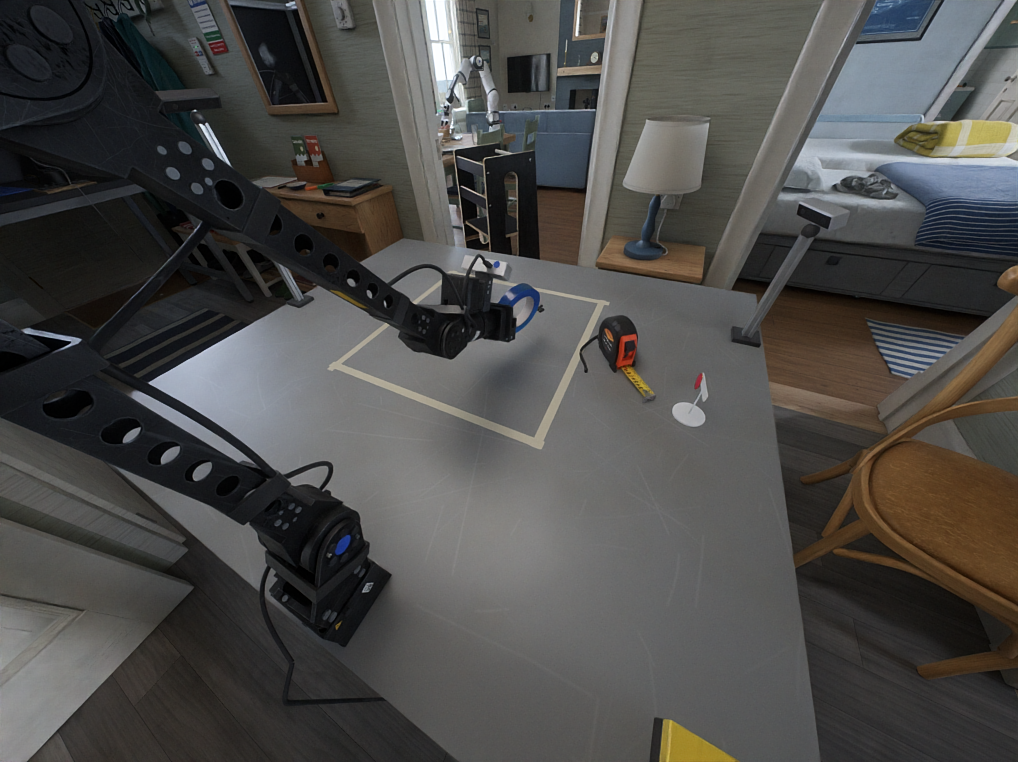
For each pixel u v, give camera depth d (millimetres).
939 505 697
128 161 153
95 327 2349
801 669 357
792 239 2039
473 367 759
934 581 668
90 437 165
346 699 489
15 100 111
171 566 1124
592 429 612
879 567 1013
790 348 1796
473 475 554
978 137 2332
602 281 1032
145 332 2270
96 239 2622
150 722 842
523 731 335
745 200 1076
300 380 757
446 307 478
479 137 2381
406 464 577
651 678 359
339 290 291
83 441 163
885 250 1873
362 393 715
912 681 825
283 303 2472
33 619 749
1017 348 1003
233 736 817
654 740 318
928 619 913
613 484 529
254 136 1953
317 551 320
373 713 836
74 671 833
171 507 538
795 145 957
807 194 1961
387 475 563
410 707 352
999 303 1794
